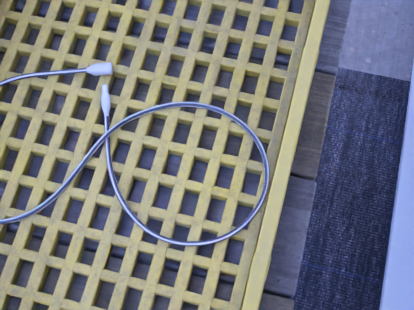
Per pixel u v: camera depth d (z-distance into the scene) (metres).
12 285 0.661
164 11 0.782
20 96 0.731
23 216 0.679
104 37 0.754
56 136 0.714
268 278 0.671
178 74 0.753
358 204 1.126
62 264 0.666
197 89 0.729
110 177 0.692
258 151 0.718
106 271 0.663
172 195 0.687
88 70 0.730
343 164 1.151
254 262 0.507
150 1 0.787
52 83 0.736
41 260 0.668
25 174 0.710
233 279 0.672
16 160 0.706
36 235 0.696
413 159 0.911
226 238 0.667
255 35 0.750
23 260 0.683
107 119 0.713
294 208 0.696
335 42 0.761
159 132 0.729
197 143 0.707
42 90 0.745
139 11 0.765
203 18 0.759
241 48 0.744
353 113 1.183
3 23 0.766
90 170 0.716
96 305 0.667
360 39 1.235
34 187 0.695
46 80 0.737
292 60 0.737
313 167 0.710
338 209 1.124
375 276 1.084
